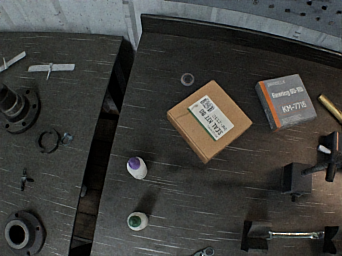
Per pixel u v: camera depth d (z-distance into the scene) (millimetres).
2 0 633
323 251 460
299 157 536
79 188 552
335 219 486
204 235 484
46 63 664
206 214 498
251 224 442
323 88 596
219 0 502
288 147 544
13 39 699
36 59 669
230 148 543
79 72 652
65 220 527
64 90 634
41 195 544
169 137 551
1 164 567
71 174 563
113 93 906
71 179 559
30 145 584
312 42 630
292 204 502
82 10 667
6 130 581
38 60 668
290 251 468
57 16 677
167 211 500
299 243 473
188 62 614
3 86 506
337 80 606
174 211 500
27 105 593
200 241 480
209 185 518
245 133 555
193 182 520
